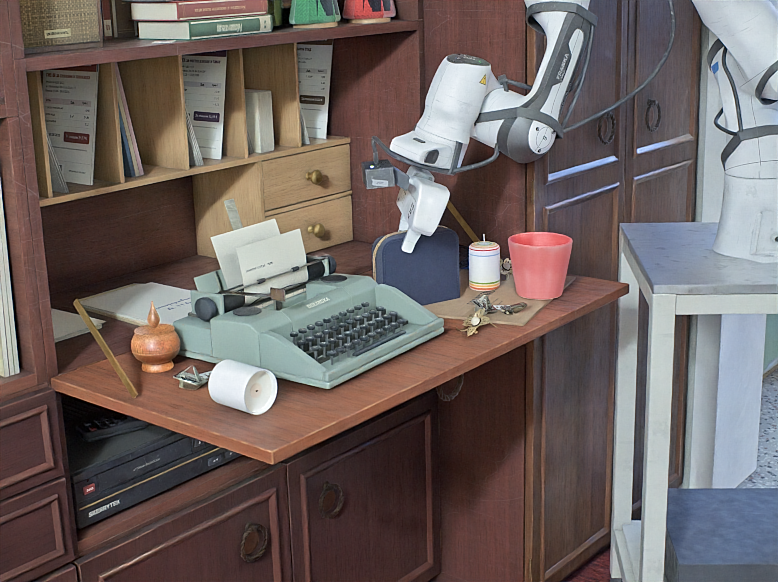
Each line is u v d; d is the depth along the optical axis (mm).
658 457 1995
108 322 1927
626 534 2453
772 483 3003
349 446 2205
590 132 2283
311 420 1493
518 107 1830
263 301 1789
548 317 1887
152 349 1660
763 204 2038
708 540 2207
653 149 2491
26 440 1635
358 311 1788
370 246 2385
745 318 2863
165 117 2061
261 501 2032
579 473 2461
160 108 2064
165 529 1868
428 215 1823
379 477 2293
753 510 2319
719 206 2686
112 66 1901
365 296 1828
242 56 2121
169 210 2284
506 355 2279
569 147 2229
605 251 2403
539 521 2357
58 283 2106
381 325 1802
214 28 1845
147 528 1849
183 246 2326
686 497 2385
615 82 2332
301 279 1846
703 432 2844
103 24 1898
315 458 2133
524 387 2271
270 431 1461
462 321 1880
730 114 2056
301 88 2403
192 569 1929
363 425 2238
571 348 2352
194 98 2189
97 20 1712
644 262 2054
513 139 1836
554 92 1845
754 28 1938
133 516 1838
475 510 2421
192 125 2198
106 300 2019
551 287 1960
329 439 2177
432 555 2470
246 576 2034
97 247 2162
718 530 2244
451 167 1854
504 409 2313
